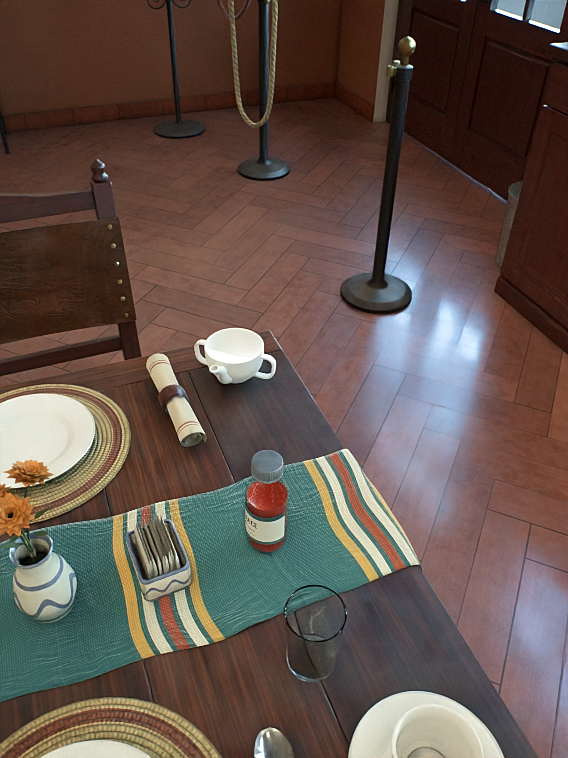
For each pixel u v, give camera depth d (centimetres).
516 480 194.8
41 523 88.5
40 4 381.0
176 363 115.7
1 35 383.3
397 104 222.1
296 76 462.6
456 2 345.7
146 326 252.9
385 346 245.3
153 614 78.3
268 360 108.5
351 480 94.9
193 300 267.5
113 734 67.3
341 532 88.0
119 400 108.0
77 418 101.9
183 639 75.8
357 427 211.4
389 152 233.3
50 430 100.7
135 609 78.8
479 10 330.4
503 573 169.9
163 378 106.6
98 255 131.9
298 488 93.8
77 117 425.3
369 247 304.4
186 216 326.4
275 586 81.4
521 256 255.0
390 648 75.5
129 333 143.0
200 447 100.0
